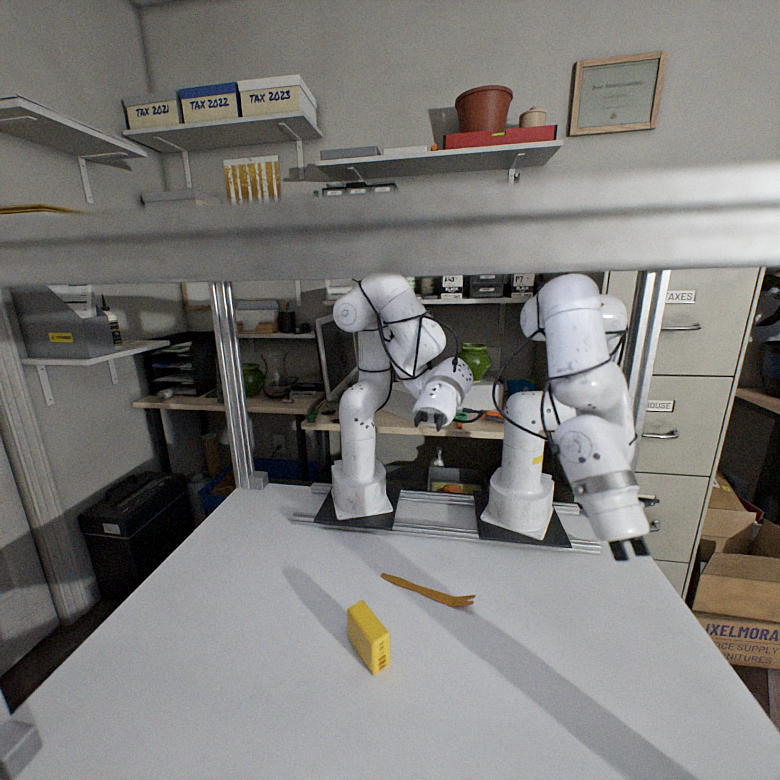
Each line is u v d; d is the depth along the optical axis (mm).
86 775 428
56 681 531
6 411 1207
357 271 198
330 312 1895
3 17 1177
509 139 1350
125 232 217
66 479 1412
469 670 531
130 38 1646
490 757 435
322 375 1344
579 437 505
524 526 768
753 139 1419
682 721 465
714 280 979
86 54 1449
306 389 1772
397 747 446
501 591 663
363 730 464
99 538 1458
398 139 1634
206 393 1793
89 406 1497
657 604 629
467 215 181
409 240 197
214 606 647
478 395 1463
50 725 478
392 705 490
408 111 1599
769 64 1356
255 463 2102
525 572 704
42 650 1341
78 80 1420
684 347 1033
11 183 1209
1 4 1171
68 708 497
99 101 1507
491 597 651
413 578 696
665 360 1050
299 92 1444
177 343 1949
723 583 1177
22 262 235
